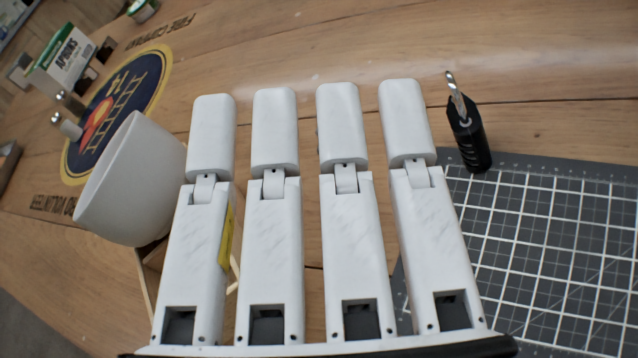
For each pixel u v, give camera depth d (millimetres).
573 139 326
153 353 73
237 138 559
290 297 90
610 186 287
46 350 1832
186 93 698
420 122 119
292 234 101
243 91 610
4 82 2722
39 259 711
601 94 329
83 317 546
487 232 328
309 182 456
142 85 820
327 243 99
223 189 115
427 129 119
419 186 112
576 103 340
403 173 114
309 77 548
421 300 87
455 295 91
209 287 93
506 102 383
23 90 1566
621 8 356
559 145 331
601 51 348
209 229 104
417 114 121
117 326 498
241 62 657
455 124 322
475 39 440
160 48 875
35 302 646
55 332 1859
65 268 637
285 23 653
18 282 724
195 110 128
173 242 102
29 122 1258
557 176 318
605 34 353
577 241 284
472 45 438
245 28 713
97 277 573
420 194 106
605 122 315
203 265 97
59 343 1797
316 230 420
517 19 423
